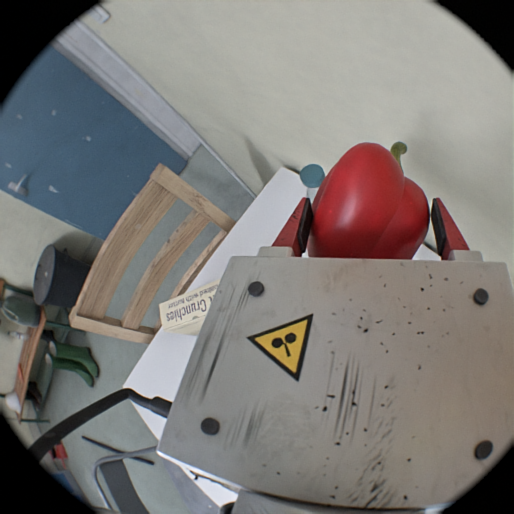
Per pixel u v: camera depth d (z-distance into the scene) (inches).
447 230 4.57
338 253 5.76
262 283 4.19
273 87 14.22
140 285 23.82
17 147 36.24
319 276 3.99
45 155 43.28
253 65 12.94
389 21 5.45
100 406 3.59
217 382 3.29
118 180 62.59
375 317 3.32
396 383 2.68
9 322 59.82
